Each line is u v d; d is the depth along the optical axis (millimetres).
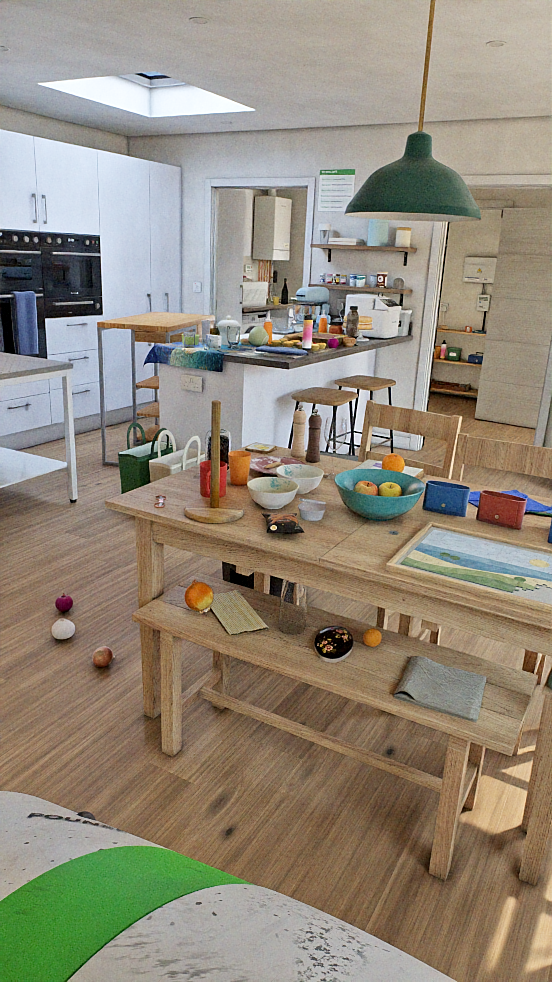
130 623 2820
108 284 5506
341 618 2025
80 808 1880
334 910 1620
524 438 6170
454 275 7704
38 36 3327
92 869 159
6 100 4855
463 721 1594
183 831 1821
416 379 5449
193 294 6270
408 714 1625
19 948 136
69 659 2555
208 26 3062
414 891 1678
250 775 2027
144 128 5720
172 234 6062
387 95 4185
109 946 131
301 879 1697
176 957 125
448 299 7804
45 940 136
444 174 1661
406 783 2025
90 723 2217
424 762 2113
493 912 1634
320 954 126
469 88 3927
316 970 121
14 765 2023
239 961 123
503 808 1949
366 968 124
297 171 5487
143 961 125
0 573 3194
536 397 6452
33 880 156
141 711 2286
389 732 2240
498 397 6659
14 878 158
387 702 1650
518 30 2926
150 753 2097
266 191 8318
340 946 131
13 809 201
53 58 3706
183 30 3134
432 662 1803
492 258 7374
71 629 2662
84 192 5109
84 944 133
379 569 1650
